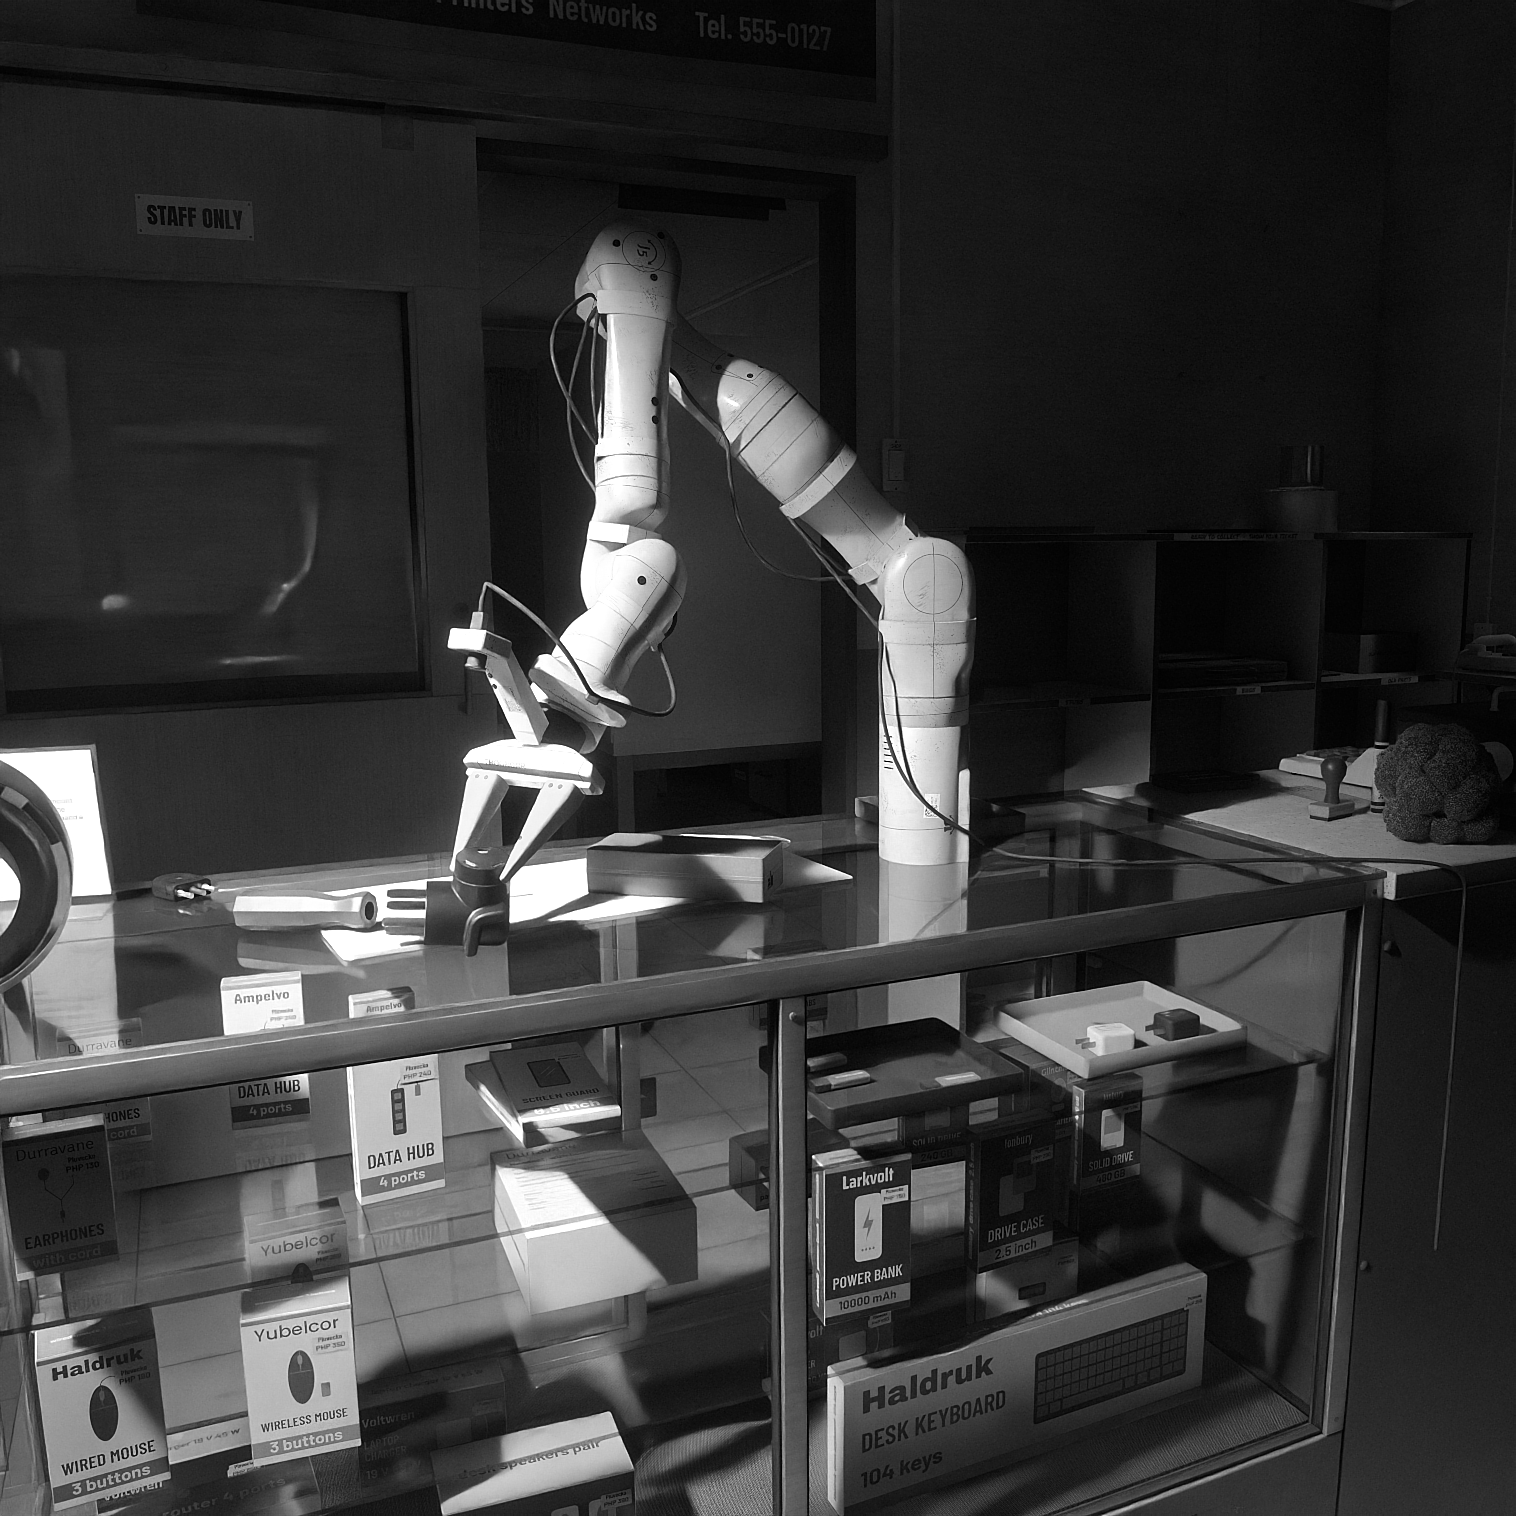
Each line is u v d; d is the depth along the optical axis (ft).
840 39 9.478
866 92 9.612
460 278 8.564
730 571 10.871
